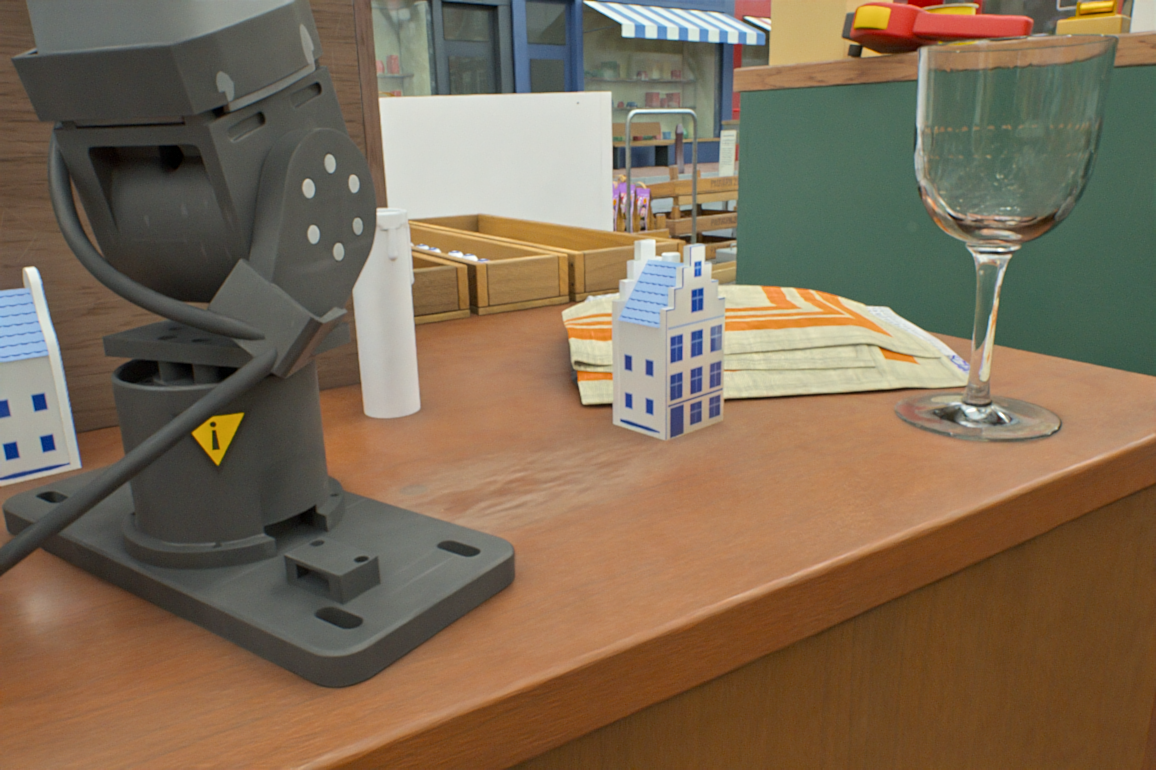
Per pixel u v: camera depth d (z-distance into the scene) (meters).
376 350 0.428
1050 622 0.390
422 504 0.334
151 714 0.215
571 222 1.371
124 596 0.272
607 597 0.264
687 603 0.259
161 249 0.264
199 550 0.264
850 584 0.288
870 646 0.320
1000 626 0.367
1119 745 0.462
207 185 0.251
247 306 0.248
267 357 0.245
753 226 1.369
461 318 0.669
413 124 1.322
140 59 0.228
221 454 0.261
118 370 0.277
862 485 0.341
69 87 0.241
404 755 0.209
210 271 0.263
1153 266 0.956
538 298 0.701
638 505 0.328
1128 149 0.953
